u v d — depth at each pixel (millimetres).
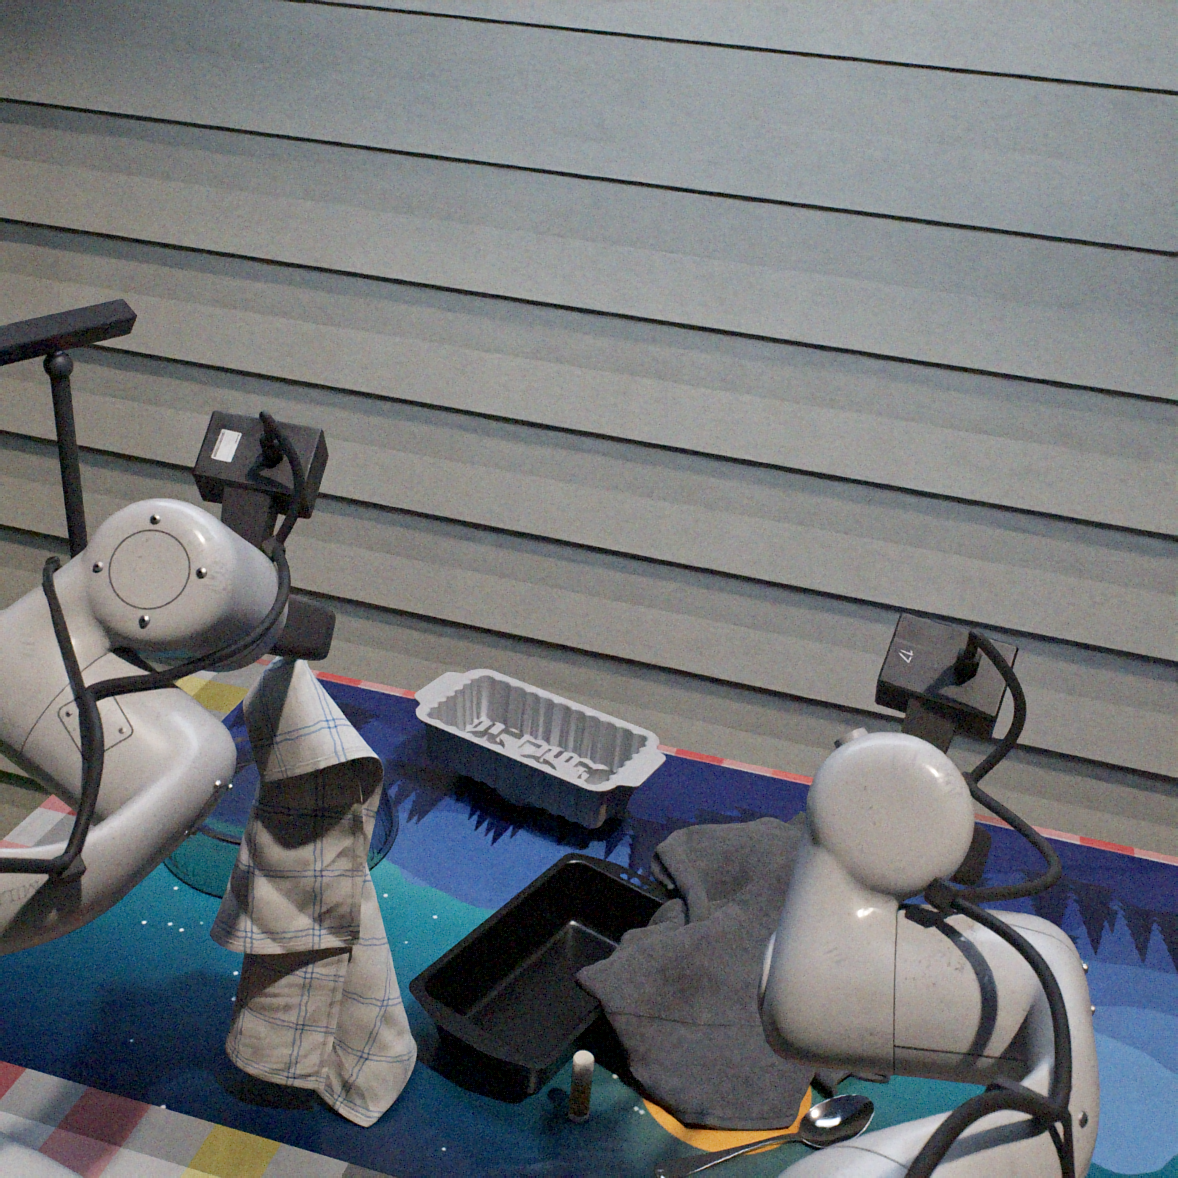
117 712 633
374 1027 1134
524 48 1488
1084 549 1540
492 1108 1187
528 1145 1155
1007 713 1649
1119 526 1517
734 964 1290
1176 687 1576
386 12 1516
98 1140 1131
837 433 1565
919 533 1589
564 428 1666
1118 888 1519
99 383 1841
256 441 794
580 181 1532
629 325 1586
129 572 641
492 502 1735
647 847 1522
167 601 640
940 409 1521
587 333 1606
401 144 1568
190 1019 1253
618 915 1374
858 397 1543
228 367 1762
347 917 1072
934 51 1365
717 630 1721
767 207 1483
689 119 1468
